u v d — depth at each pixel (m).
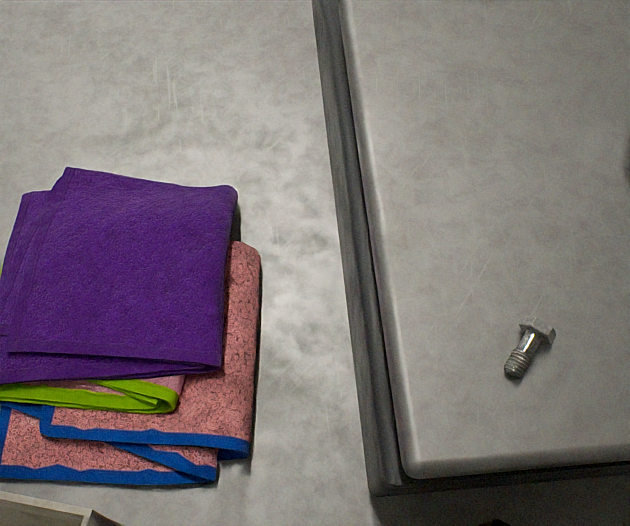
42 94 0.437
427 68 0.306
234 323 0.351
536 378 0.244
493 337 0.251
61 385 0.335
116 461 0.332
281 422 0.349
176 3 0.474
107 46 0.456
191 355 0.327
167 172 0.413
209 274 0.340
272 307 0.376
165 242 0.354
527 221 0.272
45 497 0.331
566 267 0.264
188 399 0.334
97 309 0.339
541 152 0.287
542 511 0.332
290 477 0.337
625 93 0.301
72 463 0.331
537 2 0.324
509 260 0.265
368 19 0.318
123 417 0.333
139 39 0.459
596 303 0.257
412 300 0.257
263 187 0.410
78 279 0.346
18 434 0.336
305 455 0.342
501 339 0.250
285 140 0.425
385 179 0.280
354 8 0.321
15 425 0.338
